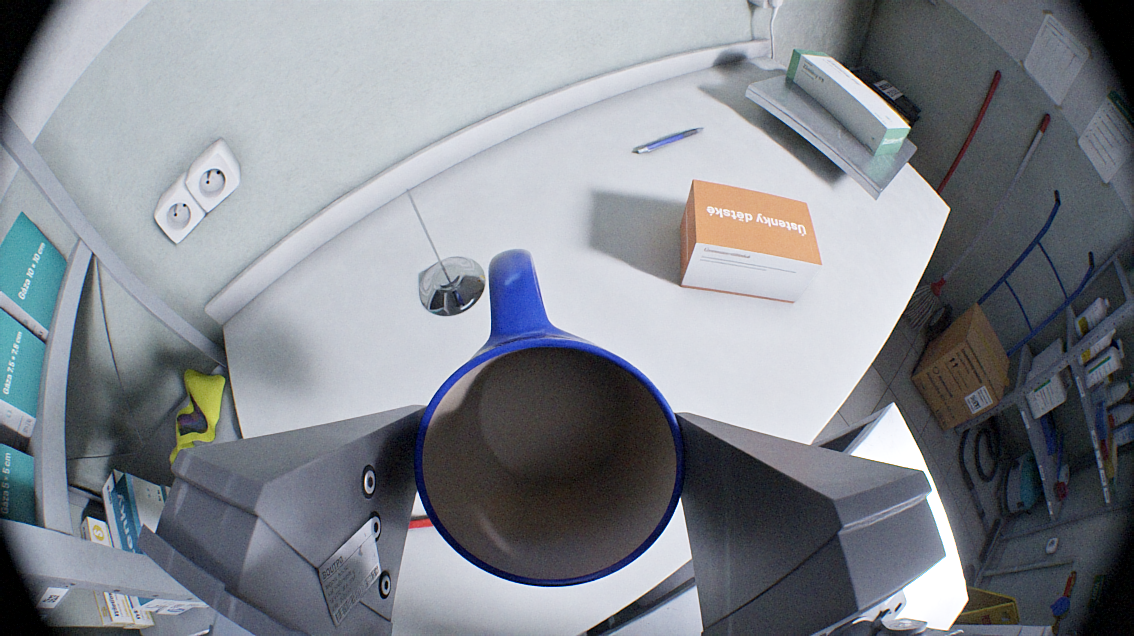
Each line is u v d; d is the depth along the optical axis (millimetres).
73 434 218
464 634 302
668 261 488
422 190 563
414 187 567
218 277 429
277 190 421
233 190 337
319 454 62
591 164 571
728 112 640
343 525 65
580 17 496
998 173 720
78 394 227
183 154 269
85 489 256
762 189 546
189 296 401
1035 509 575
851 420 1235
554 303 467
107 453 329
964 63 592
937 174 1072
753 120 631
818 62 535
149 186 247
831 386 405
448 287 460
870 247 497
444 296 460
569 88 593
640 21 556
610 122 620
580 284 477
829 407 394
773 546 59
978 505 898
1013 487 755
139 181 228
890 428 360
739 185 549
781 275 413
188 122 247
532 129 616
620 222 518
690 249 425
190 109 238
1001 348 869
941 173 1047
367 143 471
